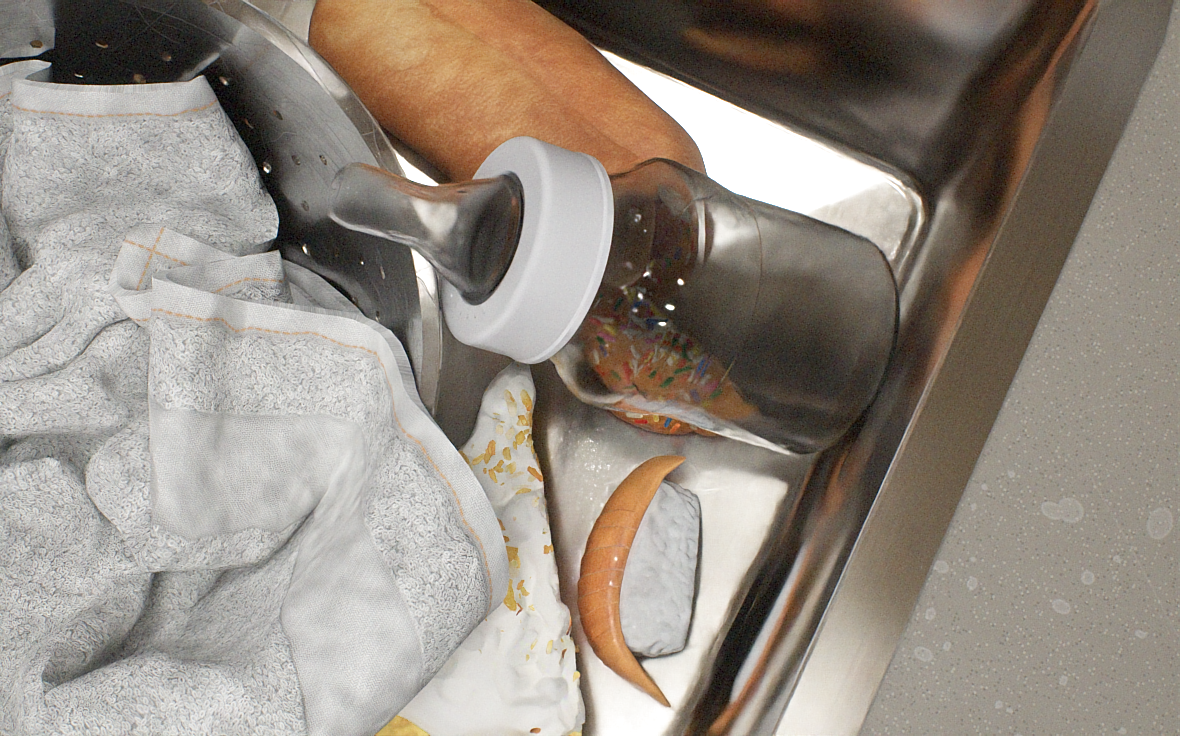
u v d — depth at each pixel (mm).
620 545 556
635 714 578
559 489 592
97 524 523
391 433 488
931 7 487
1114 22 414
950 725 384
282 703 462
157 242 522
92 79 554
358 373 520
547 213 457
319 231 557
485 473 534
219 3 509
